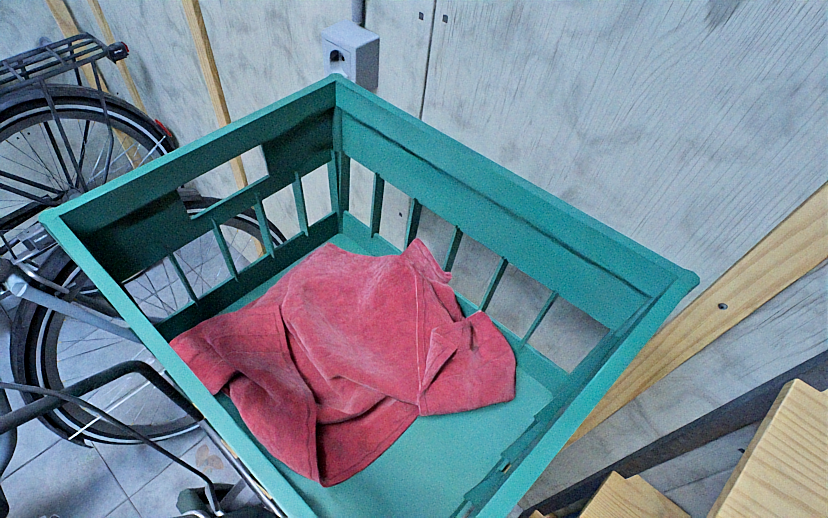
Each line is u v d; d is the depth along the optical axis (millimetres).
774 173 366
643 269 358
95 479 1244
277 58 766
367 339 540
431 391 495
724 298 443
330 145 556
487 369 513
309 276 583
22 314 773
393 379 499
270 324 547
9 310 1557
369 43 571
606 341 432
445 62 529
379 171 535
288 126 484
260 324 545
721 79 354
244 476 490
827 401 415
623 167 452
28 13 1237
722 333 467
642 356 562
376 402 503
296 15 666
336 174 587
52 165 1521
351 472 478
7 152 1406
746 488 374
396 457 493
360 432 499
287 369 528
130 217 425
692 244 449
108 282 334
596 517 699
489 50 480
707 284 462
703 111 375
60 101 1108
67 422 951
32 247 729
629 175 452
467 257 719
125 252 444
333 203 636
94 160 1608
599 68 413
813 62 313
